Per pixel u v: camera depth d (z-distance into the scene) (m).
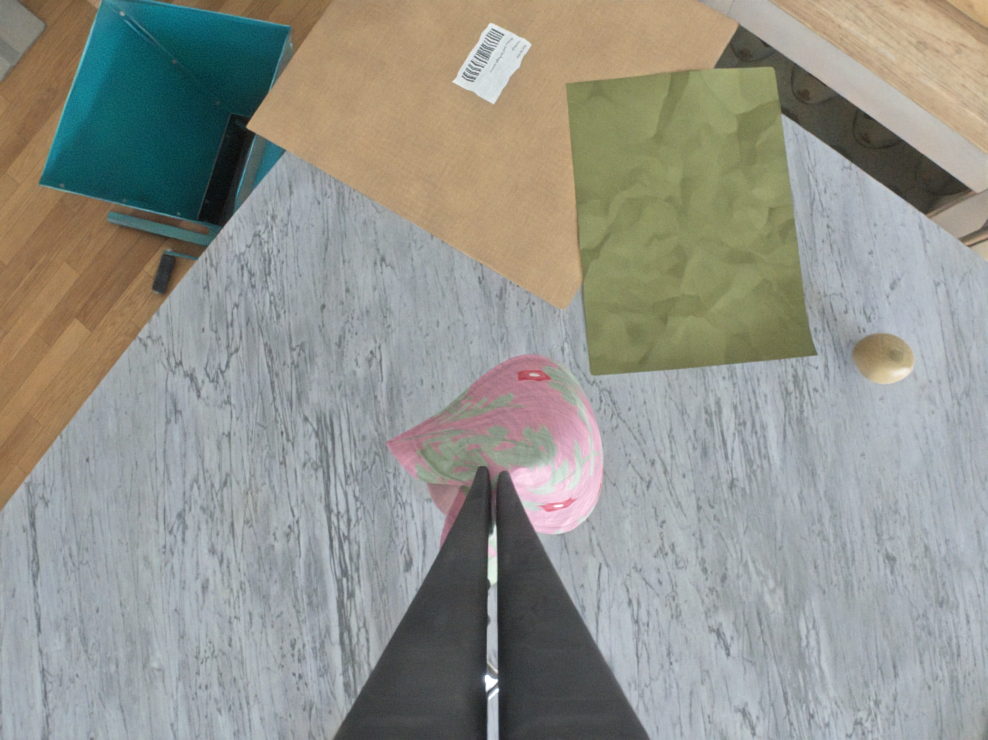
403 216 0.555
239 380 0.558
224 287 0.567
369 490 0.540
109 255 1.449
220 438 0.554
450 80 0.563
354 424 0.546
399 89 0.566
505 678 0.084
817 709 0.496
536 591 0.101
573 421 0.223
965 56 0.521
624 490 0.523
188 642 0.540
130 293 1.436
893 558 0.502
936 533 0.501
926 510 0.503
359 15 0.580
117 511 0.556
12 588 0.558
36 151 1.490
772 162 0.537
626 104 0.548
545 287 0.539
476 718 0.077
